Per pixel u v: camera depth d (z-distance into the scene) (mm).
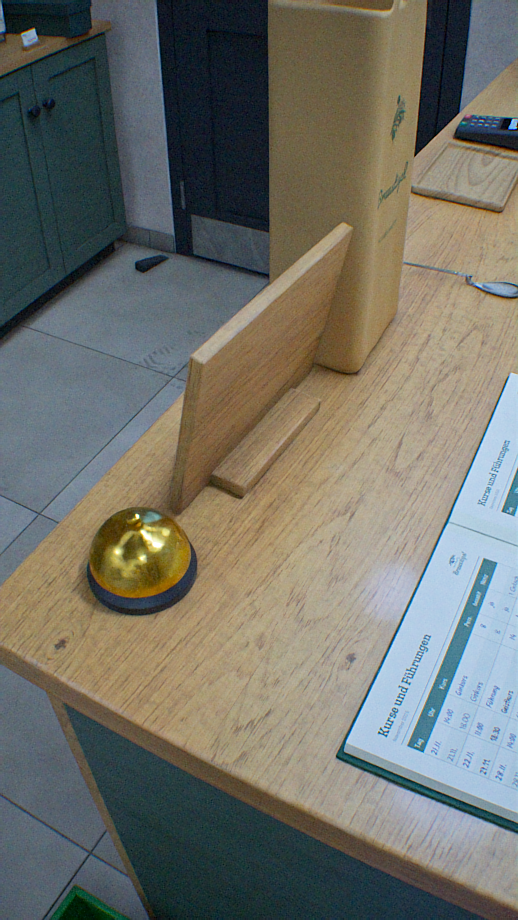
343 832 462
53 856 1319
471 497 634
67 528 639
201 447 601
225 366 553
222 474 659
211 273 2669
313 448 698
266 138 2311
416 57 631
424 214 1010
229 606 581
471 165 1114
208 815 634
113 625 571
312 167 640
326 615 573
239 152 2391
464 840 450
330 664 544
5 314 2318
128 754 633
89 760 706
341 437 707
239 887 745
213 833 662
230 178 2472
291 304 607
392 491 659
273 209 685
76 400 2208
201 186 2529
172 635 564
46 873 1296
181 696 529
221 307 2518
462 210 1018
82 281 2662
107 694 531
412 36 610
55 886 1279
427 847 449
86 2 2062
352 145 608
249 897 753
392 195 692
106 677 541
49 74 2099
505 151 1168
